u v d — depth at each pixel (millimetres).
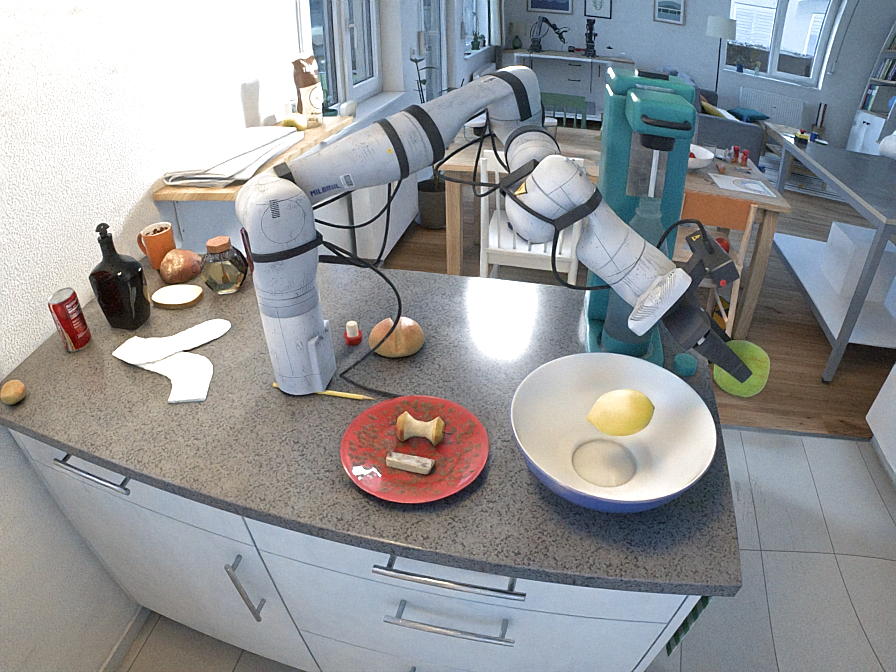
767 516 1598
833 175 2084
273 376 893
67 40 900
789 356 2328
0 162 818
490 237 2345
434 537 634
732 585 540
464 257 3188
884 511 1532
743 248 1952
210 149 1421
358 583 795
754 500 1664
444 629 745
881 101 4982
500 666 875
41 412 810
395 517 660
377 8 2837
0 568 888
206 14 1326
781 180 2795
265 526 767
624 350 867
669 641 875
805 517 1565
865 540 1448
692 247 635
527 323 1004
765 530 1551
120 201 1186
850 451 1785
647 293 605
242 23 1509
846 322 1960
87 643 1121
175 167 1321
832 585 1335
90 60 974
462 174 2387
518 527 642
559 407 756
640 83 720
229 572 816
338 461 739
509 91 781
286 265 722
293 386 835
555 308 1043
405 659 951
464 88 788
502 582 696
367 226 2638
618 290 634
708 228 3558
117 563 1133
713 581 548
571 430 746
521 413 711
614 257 602
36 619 973
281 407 831
